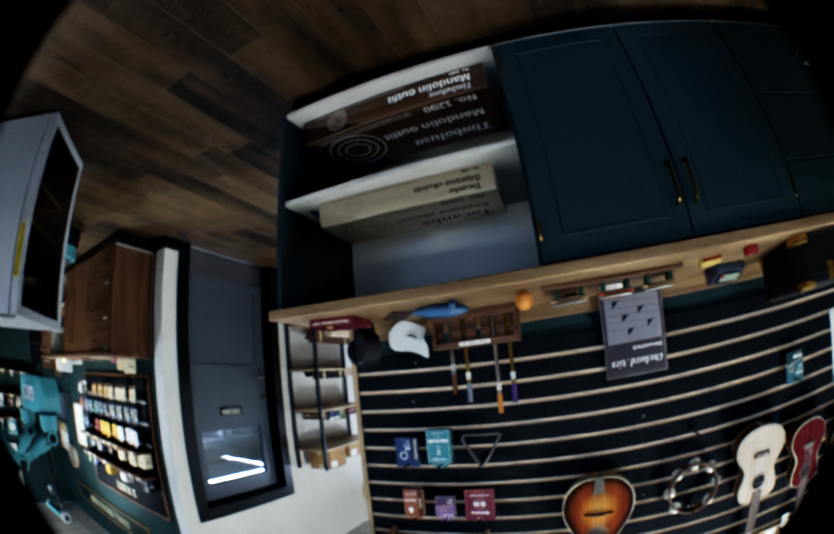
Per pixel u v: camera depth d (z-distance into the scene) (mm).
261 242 3044
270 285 3676
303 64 1266
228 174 1951
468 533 1358
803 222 672
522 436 1355
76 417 3045
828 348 901
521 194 1432
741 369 1077
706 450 1083
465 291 1012
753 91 779
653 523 1086
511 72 1078
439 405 1491
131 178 1752
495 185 1158
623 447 1208
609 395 1268
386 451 1533
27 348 3177
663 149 880
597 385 1291
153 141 1501
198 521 2248
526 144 1026
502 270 1489
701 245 801
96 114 1175
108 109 1179
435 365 1525
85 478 2919
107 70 973
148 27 871
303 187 1468
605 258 893
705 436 1087
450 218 1366
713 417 1090
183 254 2740
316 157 1580
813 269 673
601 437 1247
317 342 4002
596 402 1281
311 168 1536
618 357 1262
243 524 2644
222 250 3109
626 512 1066
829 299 922
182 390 2497
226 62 1162
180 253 2712
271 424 3389
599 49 985
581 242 933
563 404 1324
